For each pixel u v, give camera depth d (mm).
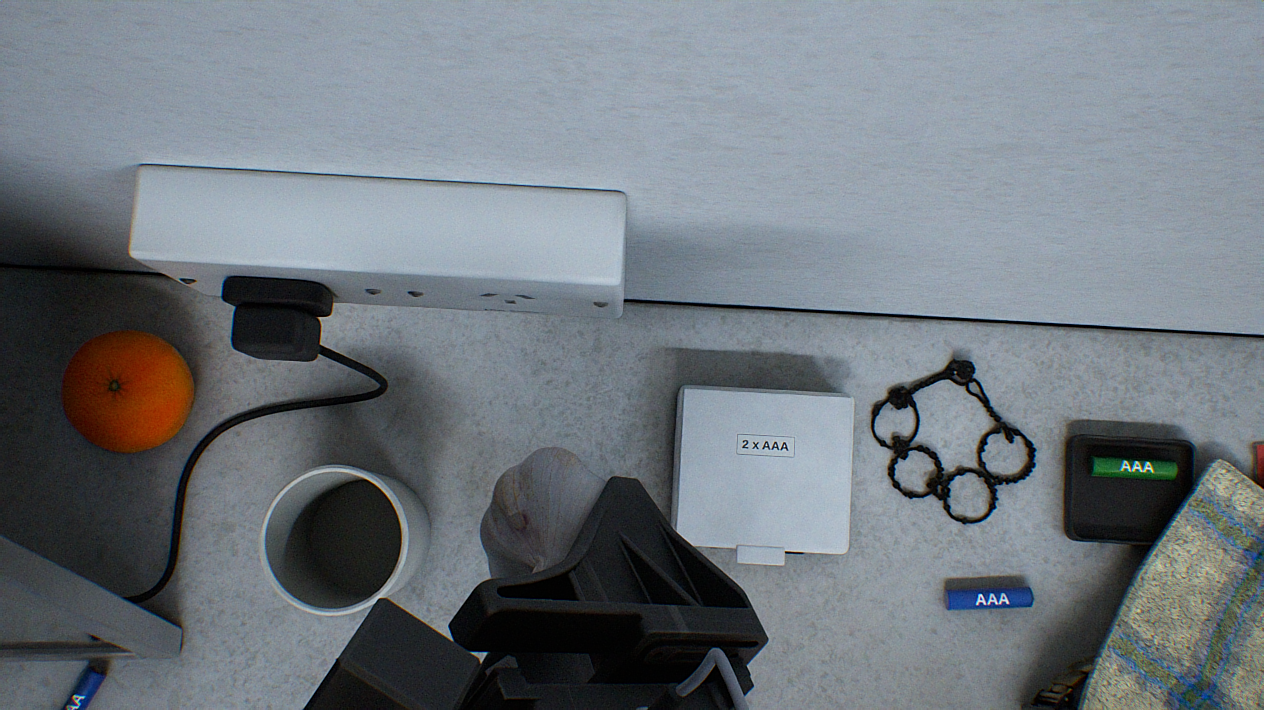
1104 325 720
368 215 472
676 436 683
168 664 692
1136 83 333
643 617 392
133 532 699
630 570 434
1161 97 343
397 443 706
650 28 314
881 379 712
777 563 670
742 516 673
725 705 404
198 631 694
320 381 709
